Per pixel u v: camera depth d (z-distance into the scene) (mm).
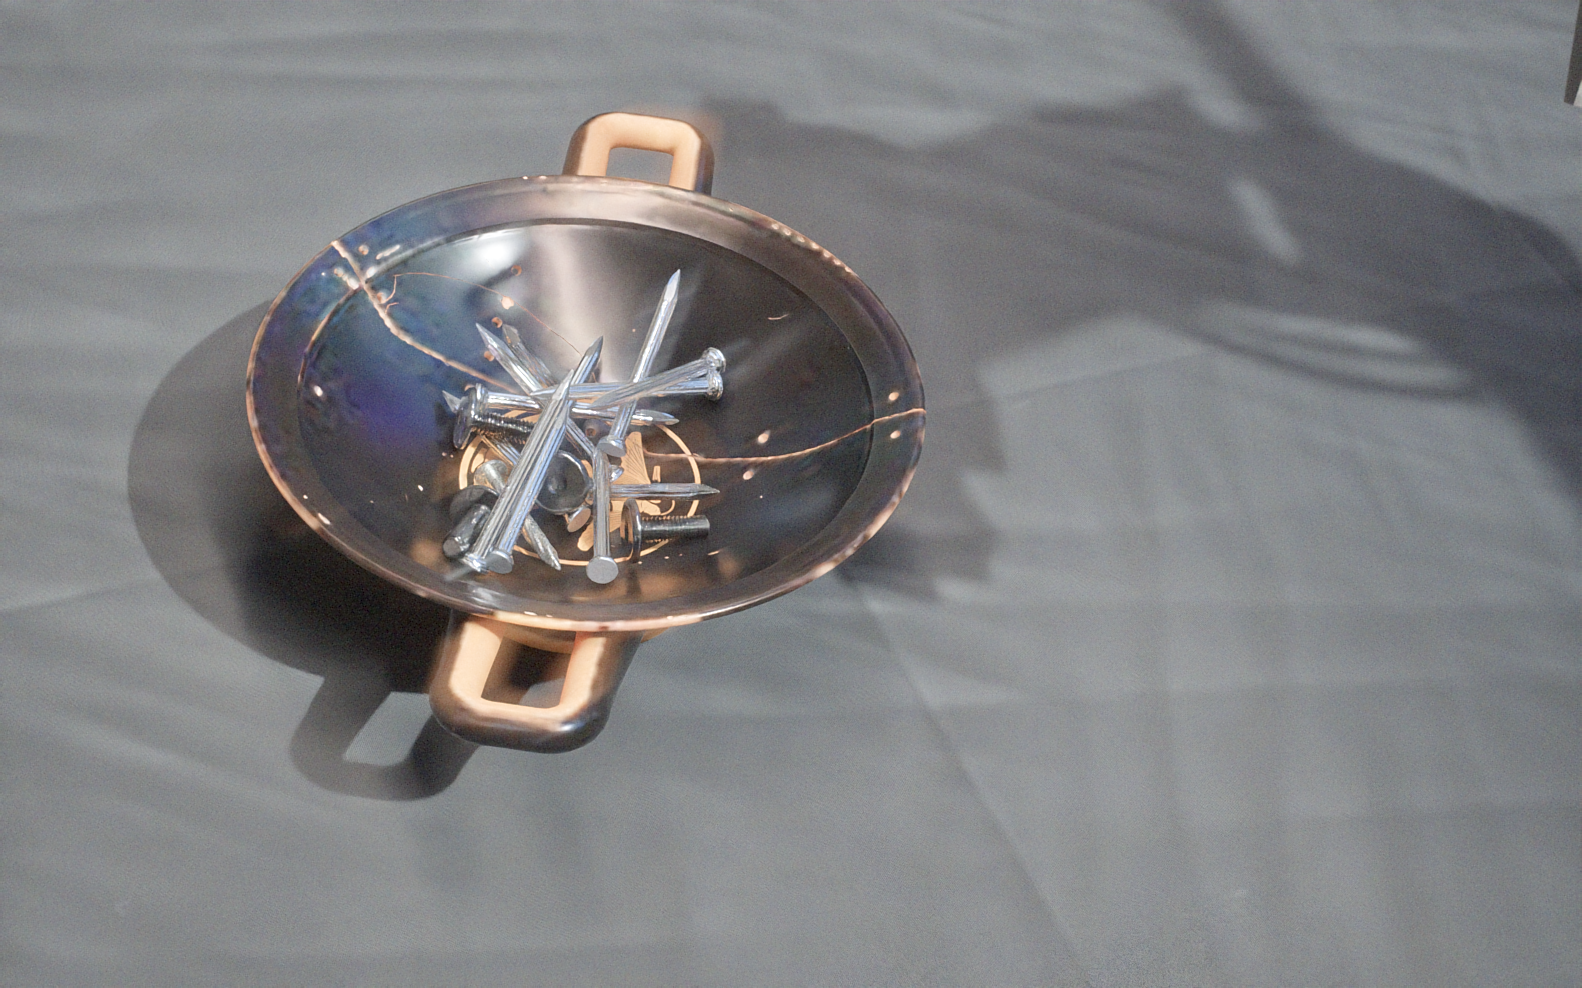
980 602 714
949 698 689
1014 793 669
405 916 627
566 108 849
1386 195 854
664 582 656
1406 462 766
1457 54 915
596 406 671
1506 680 709
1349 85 896
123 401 740
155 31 861
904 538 728
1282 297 813
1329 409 779
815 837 654
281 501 718
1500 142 881
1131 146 860
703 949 628
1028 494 744
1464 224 847
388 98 845
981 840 657
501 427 685
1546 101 901
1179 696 696
